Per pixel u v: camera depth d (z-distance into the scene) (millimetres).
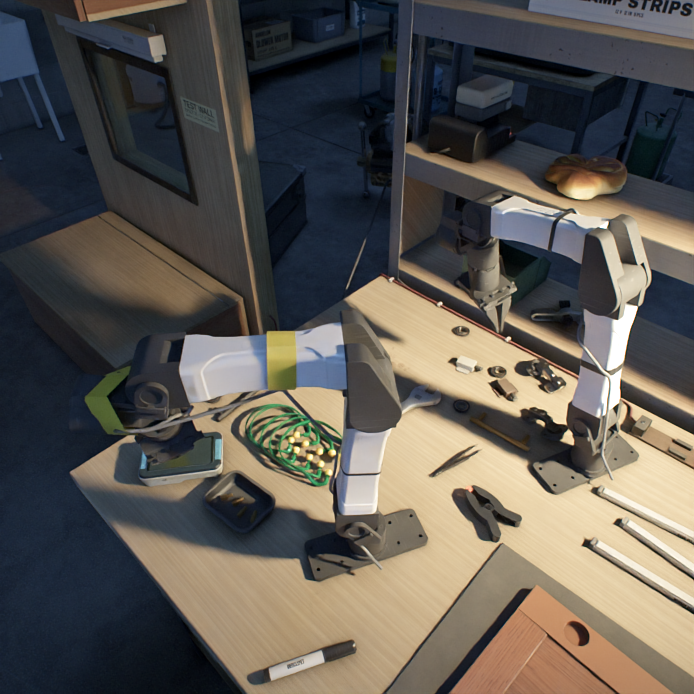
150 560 929
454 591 882
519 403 1173
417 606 866
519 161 1251
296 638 834
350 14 6211
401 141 1287
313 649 822
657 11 874
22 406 2390
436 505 997
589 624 837
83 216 3612
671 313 2778
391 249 1493
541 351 1309
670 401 1143
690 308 2804
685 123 4587
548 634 811
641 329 1311
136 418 653
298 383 637
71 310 2224
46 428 2297
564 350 1262
